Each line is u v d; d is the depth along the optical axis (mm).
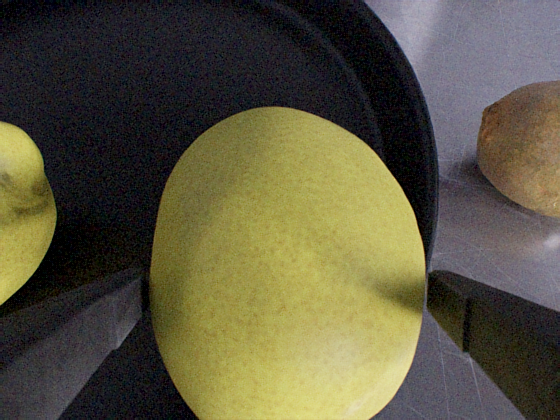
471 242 150
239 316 69
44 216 123
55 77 192
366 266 71
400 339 73
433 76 184
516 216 154
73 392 65
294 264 69
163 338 82
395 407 128
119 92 187
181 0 212
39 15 211
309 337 67
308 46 195
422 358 134
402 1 206
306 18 197
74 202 163
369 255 72
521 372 61
